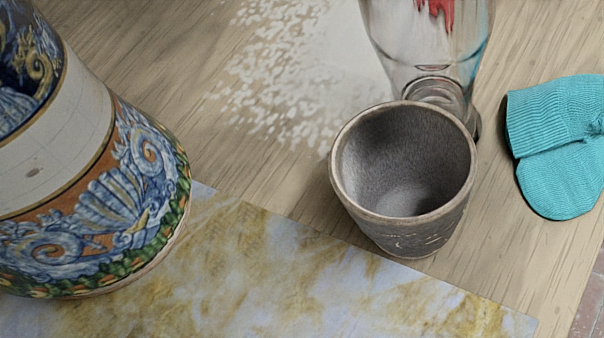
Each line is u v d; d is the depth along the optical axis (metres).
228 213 0.424
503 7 0.535
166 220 0.381
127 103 0.375
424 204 0.432
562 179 0.448
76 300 0.388
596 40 0.526
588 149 0.452
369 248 0.421
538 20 0.531
